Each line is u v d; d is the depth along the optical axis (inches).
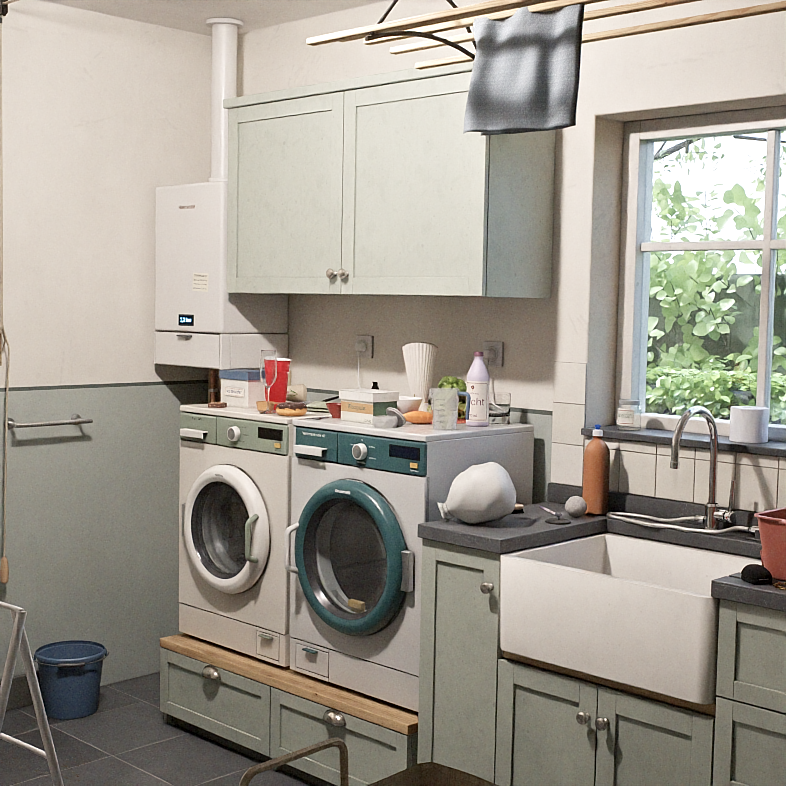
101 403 188.78
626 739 120.89
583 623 122.50
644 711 118.94
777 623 108.84
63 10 179.85
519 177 148.72
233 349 182.58
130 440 193.03
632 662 118.65
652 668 117.09
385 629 146.32
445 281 149.08
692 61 139.82
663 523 141.67
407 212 153.50
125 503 193.11
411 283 153.06
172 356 189.41
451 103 147.71
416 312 171.49
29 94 176.80
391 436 144.28
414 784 45.28
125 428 192.22
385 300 175.66
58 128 180.49
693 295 701.54
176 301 188.13
